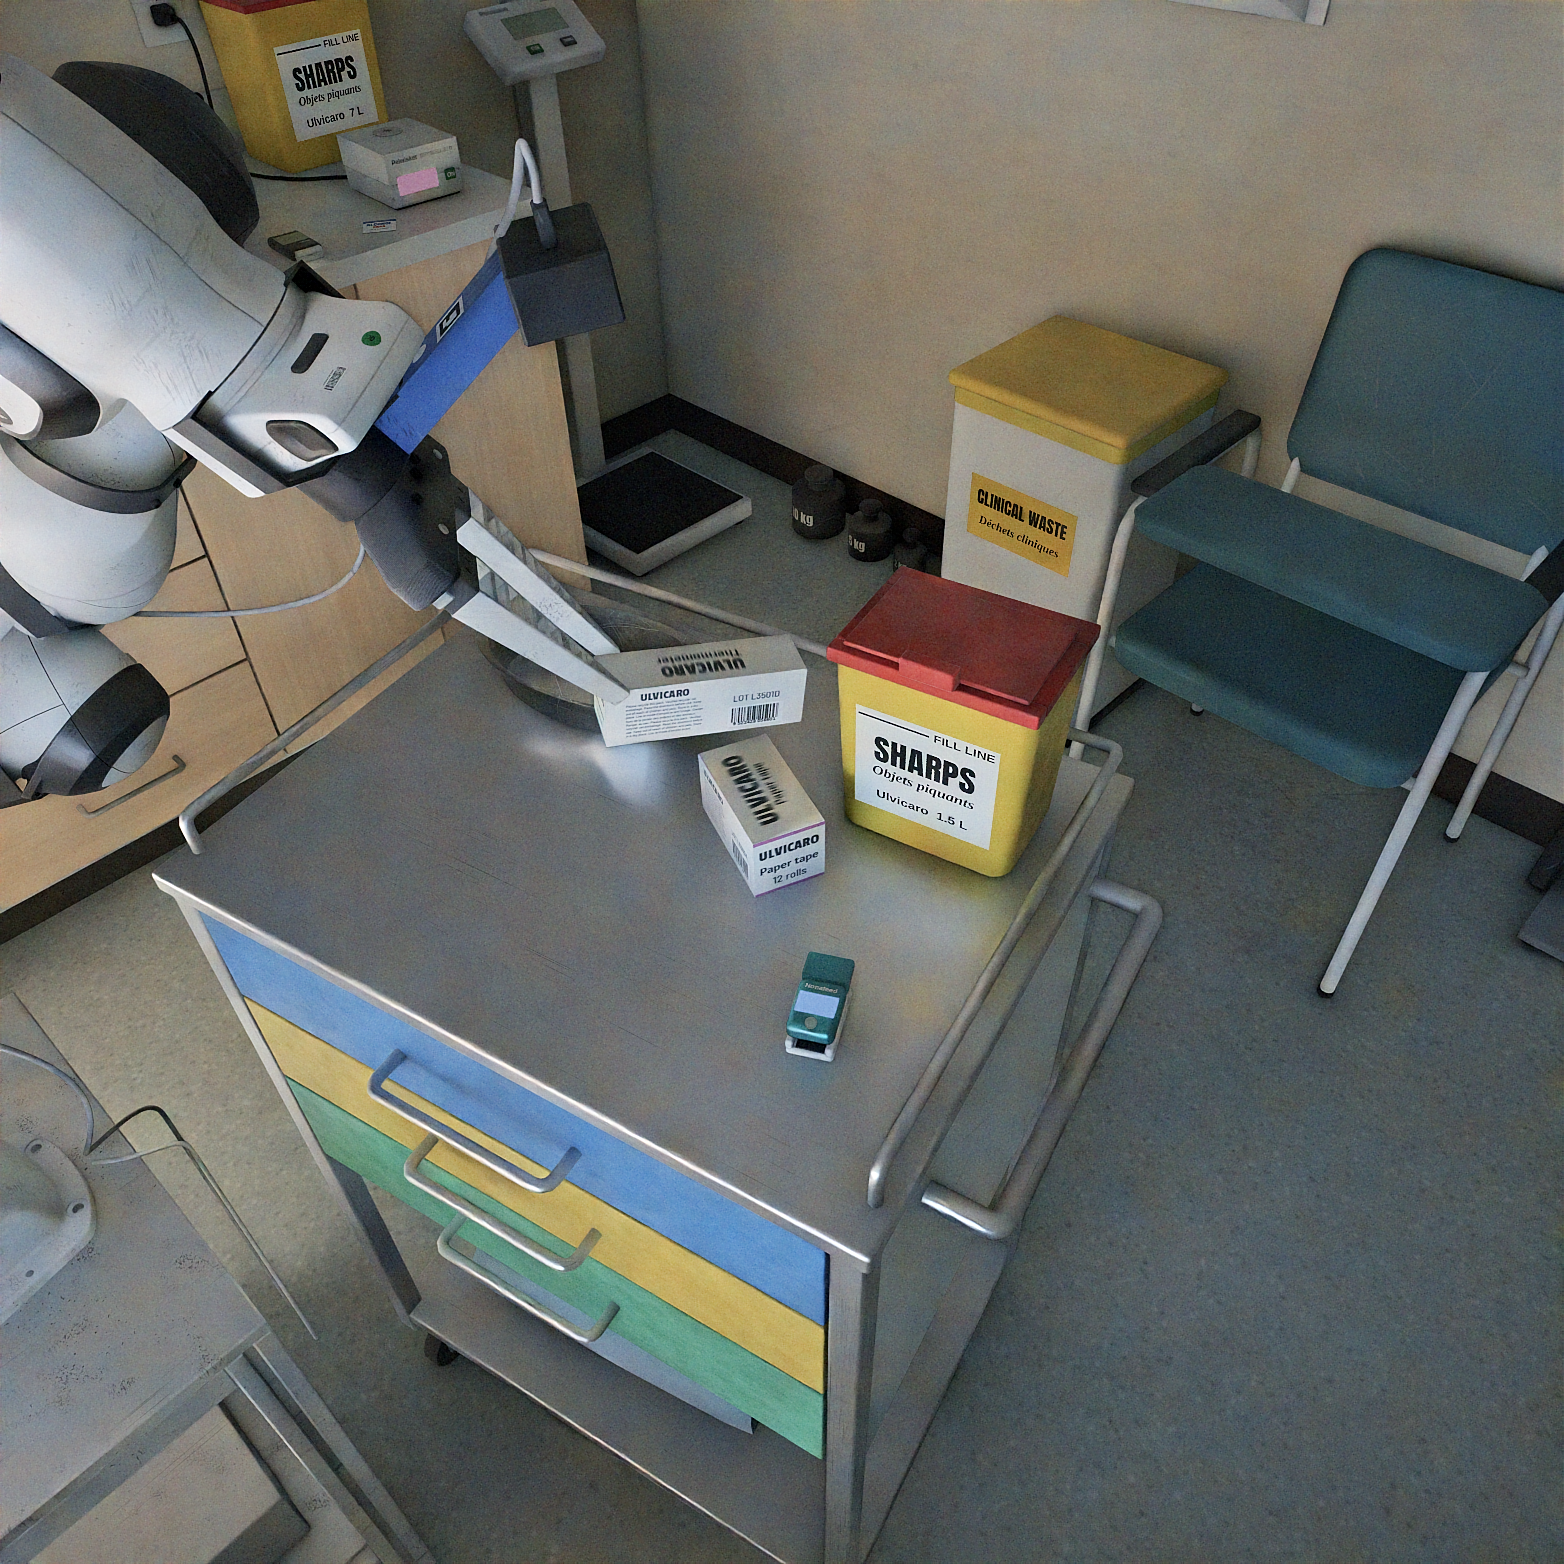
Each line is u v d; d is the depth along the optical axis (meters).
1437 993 1.926
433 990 0.845
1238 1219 1.664
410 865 0.931
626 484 2.972
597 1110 0.776
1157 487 1.748
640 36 2.677
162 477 0.751
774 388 2.945
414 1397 1.518
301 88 2.042
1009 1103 1.035
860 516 2.810
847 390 2.777
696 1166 0.747
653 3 2.603
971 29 2.127
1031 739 0.804
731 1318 0.887
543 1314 1.000
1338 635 1.822
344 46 2.058
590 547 2.858
